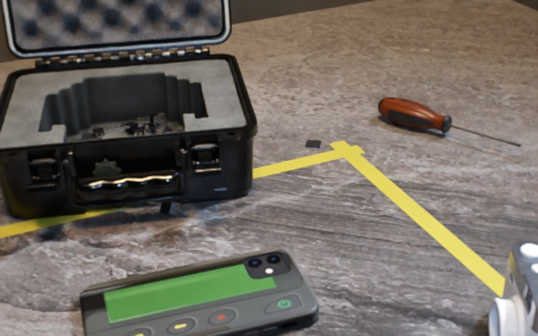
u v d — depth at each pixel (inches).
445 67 35.12
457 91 32.84
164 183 23.94
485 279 21.81
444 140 29.06
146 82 29.04
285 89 33.40
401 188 26.16
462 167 27.29
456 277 21.94
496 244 23.27
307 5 48.40
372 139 29.25
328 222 24.48
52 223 24.75
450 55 36.36
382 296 21.29
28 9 28.94
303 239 23.71
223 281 21.28
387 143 28.95
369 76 34.42
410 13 41.66
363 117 30.89
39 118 25.64
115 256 23.15
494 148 28.44
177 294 20.84
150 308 20.36
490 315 19.50
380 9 42.34
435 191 25.95
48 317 20.83
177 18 29.75
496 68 34.90
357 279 21.96
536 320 17.50
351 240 23.61
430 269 22.28
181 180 25.04
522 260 19.33
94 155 24.13
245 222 24.58
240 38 38.91
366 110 31.43
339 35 38.98
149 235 24.07
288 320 19.94
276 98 32.62
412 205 25.21
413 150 28.44
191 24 30.13
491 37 38.28
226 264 21.95
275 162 27.89
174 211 25.01
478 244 23.29
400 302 21.05
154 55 29.79
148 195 24.09
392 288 21.58
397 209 25.04
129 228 24.43
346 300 21.17
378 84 33.65
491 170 27.07
